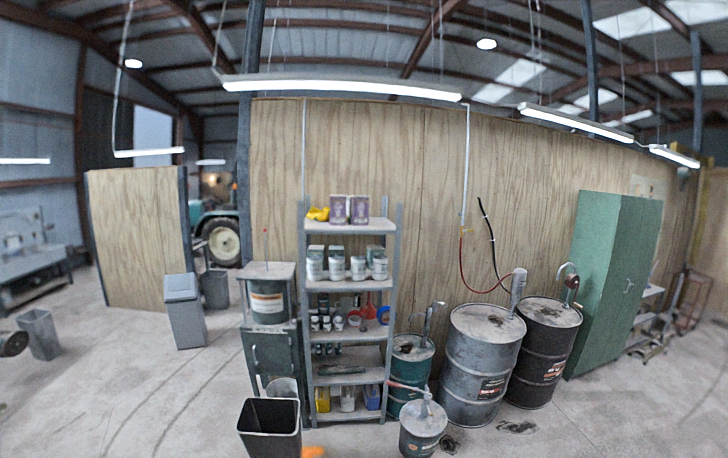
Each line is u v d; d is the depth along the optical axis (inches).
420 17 172.94
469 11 158.00
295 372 60.25
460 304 81.45
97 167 178.44
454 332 67.61
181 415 60.63
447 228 75.57
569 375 76.60
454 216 75.15
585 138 76.79
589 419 58.03
